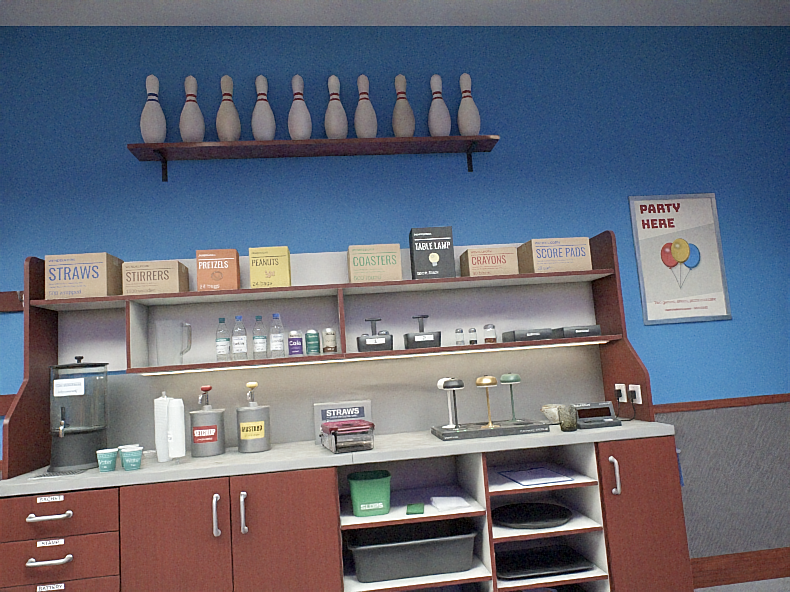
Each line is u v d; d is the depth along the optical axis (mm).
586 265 2748
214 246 2790
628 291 3004
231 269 2593
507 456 2809
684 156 3137
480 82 3054
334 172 2903
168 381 2671
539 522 2384
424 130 2985
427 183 2952
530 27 3127
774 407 3017
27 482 2071
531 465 2733
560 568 2365
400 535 2604
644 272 3019
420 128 2984
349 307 2813
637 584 2261
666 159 3123
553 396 2870
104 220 2746
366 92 2867
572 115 3091
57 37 2828
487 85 3057
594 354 2921
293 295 2699
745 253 3107
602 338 2680
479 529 2377
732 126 3194
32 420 2377
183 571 2080
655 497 2312
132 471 2152
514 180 3008
